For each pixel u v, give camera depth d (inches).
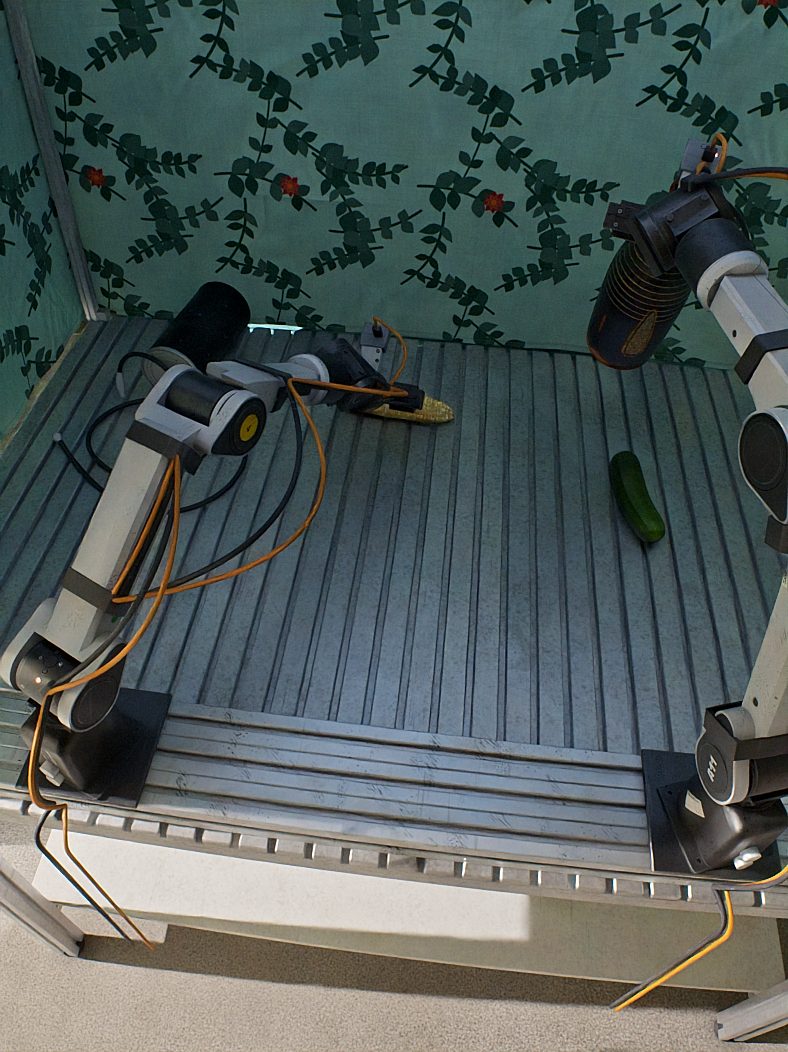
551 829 29.28
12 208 43.19
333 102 42.12
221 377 29.09
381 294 51.12
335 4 38.33
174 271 51.63
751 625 37.74
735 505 43.25
